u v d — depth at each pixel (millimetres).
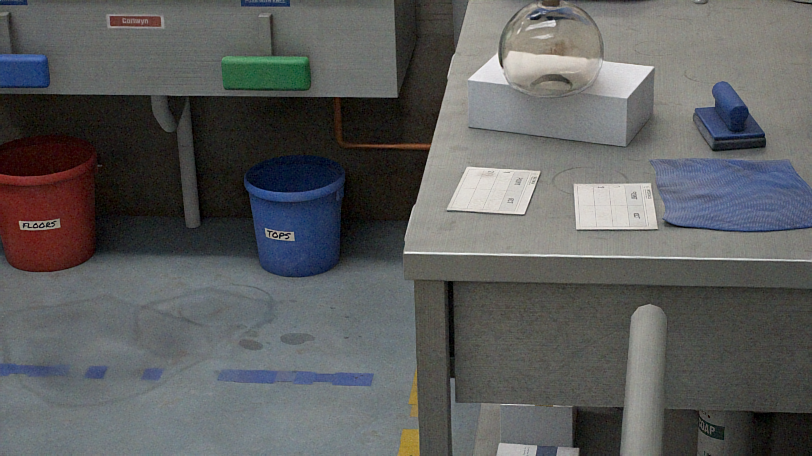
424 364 2043
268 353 3610
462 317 2053
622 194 2093
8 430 3371
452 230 2023
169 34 3659
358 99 4060
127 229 4177
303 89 3619
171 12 3638
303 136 4113
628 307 2024
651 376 1439
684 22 2660
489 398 2093
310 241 3882
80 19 3667
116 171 4203
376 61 3633
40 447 3312
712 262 1939
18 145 4075
